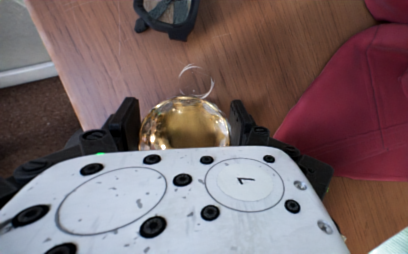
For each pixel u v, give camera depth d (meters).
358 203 0.221
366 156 0.221
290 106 0.201
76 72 0.154
